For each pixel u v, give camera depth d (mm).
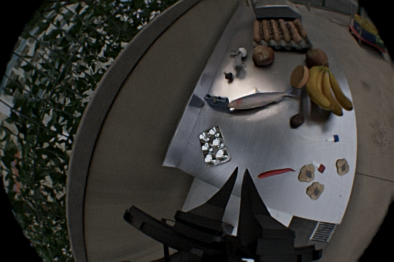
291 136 274
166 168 441
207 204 77
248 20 570
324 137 216
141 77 285
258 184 278
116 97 243
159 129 380
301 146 250
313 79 229
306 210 181
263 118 335
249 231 63
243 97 356
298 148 253
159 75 331
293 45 325
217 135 384
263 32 394
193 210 63
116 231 264
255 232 54
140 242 359
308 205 184
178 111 434
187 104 401
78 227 144
